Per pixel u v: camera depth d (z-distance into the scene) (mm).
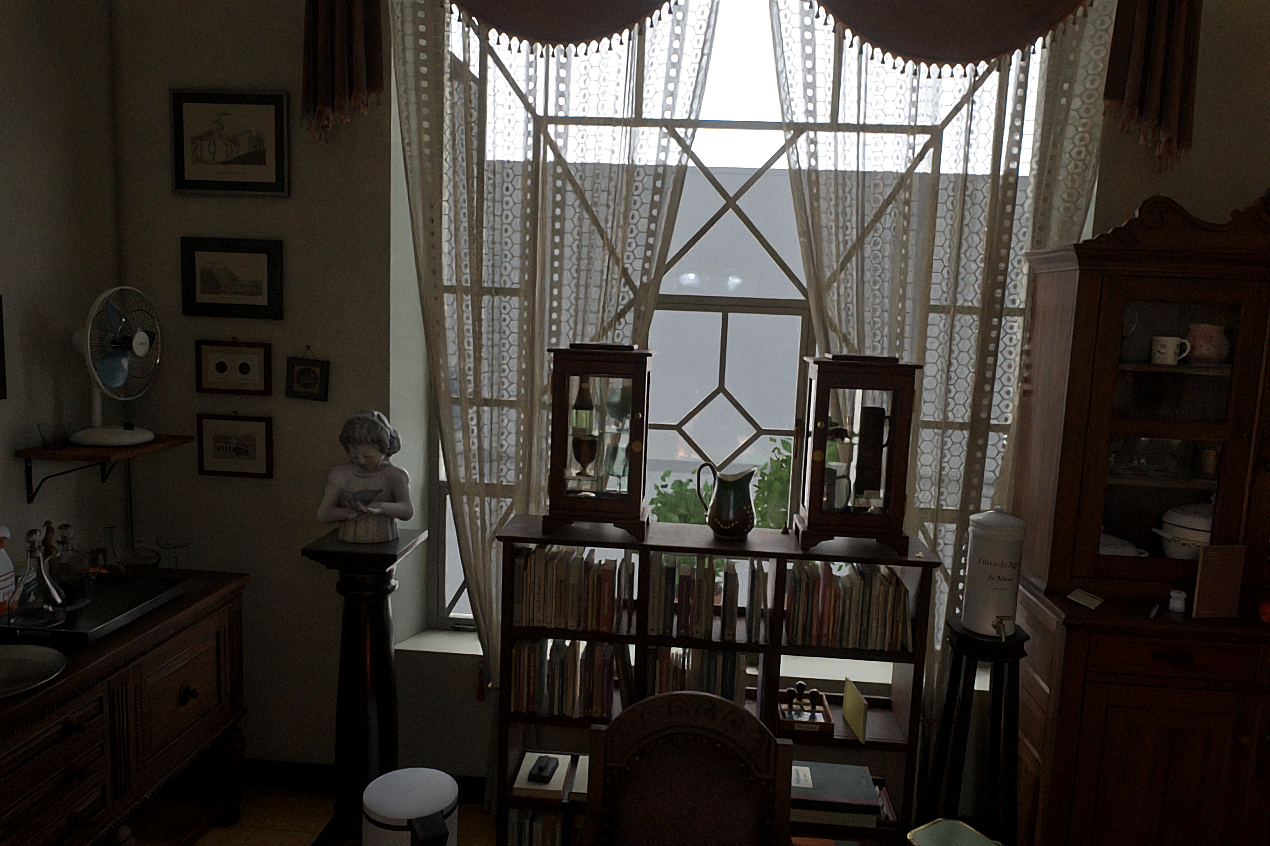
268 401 3050
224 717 2878
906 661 2475
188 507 3121
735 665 2536
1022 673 2691
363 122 2908
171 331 3047
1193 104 2528
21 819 2010
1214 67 2687
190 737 2681
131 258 3026
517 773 2759
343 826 2739
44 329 2704
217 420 3060
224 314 3004
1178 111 2520
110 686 2295
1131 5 2549
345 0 2694
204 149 2947
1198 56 2686
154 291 3034
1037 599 2546
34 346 2667
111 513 3056
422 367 3159
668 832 1834
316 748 3196
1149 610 2441
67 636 2251
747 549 2462
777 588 2481
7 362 2567
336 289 2984
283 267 2989
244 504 3103
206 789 2987
